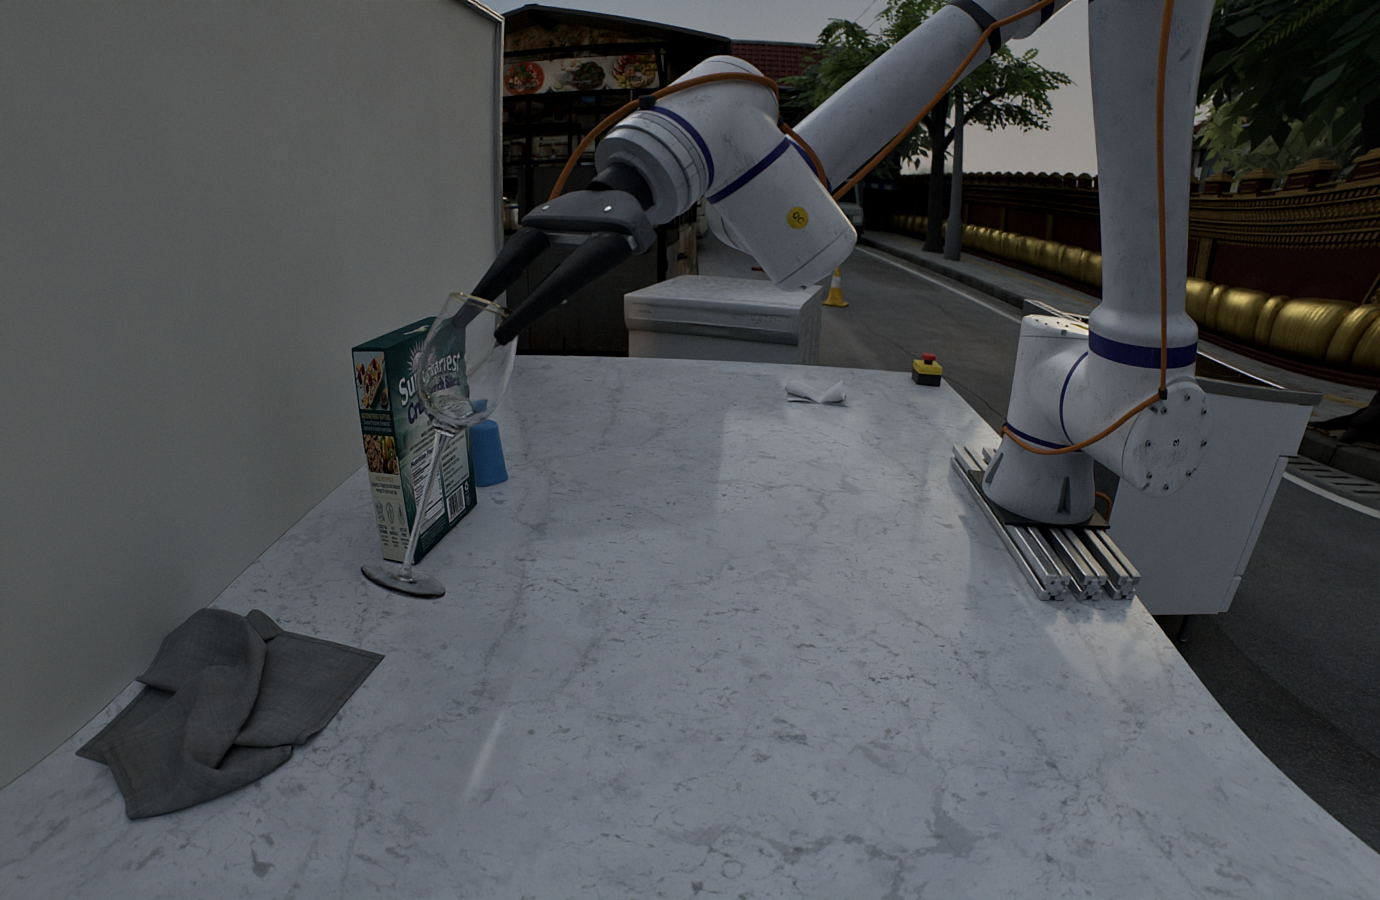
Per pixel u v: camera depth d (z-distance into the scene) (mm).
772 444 1337
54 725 508
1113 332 686
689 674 711
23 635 481
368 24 980
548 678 700
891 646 751
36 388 486
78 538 542
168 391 679
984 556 936
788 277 634
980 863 465
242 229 783
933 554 944
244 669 643
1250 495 1571
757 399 1608
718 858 495
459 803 536
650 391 1655
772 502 1098
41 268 481
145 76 560
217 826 462
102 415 570
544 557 930
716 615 811
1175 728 572
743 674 711
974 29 634
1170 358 646
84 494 549
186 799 468
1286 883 409
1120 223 636
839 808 539
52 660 508
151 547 660
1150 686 641
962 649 739
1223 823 457
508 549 948
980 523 1032
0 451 458
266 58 742
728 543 973
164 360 666
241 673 639
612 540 977
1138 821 473
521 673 705
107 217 542
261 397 887
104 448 576
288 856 451
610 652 744
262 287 855
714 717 651
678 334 2351
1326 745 1386
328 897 423
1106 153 617
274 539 939
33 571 490
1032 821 498
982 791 540
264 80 750
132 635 619
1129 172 597
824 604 832
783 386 1716
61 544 520
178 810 468
